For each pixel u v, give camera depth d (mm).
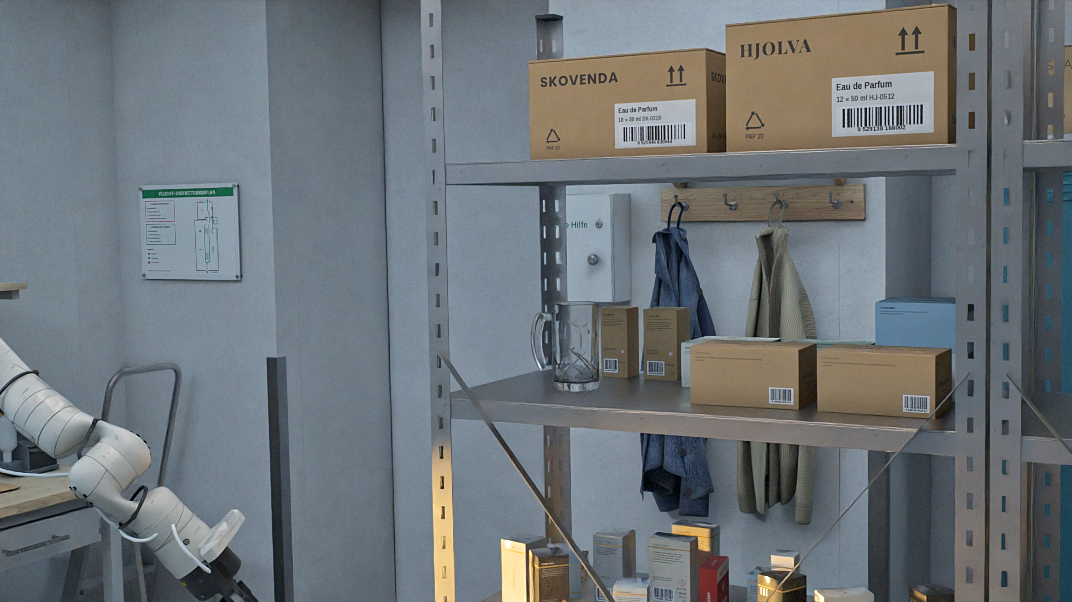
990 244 1686
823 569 3396
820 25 1804
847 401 1853
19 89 4193
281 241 4268
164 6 4394
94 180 4473
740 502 3417
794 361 1888
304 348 4382
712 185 3473
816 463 3385
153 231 4468
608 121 1984
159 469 4415
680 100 1926
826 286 3339
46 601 4323
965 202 1667
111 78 4532
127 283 4571
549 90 2027
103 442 1659
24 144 4213
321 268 4456
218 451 4415
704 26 3453
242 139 4266
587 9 3618
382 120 4756
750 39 1858
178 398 4369
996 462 1670
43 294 4290
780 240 3289
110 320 4547
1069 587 3158
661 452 3419
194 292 4418
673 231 3395
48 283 4308
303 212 4366
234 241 4291
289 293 4309
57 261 4339
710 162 1837
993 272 1656
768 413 1868
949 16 1719
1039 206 2014
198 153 4365
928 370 1791
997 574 1679
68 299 4382
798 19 1820
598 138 1993
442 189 2058
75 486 1632
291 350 4323
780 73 1838
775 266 3267
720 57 1959
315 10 4404
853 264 3301
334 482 4540
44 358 4298
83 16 4418
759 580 1942
